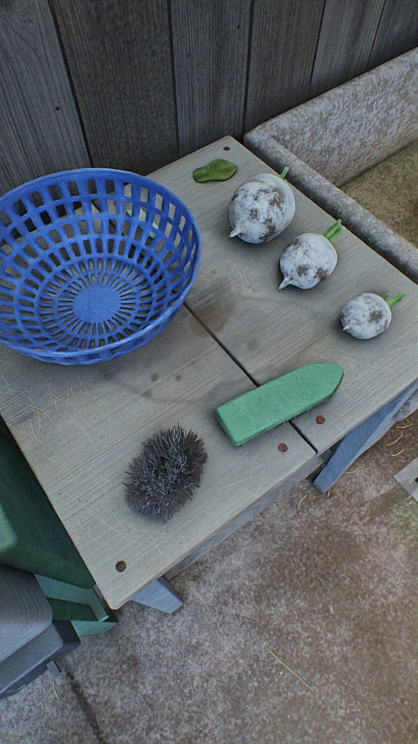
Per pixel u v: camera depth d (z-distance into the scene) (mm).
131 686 1066
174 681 1068
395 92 945
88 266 676
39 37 547
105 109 657
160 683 1067
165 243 639
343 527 1219
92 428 557
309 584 1156
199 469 513
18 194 613
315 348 601
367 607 1128
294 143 872
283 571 1172
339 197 732
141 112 694
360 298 573
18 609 526
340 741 1007
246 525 1229
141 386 582
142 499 477
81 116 643
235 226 653
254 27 708
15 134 611
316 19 766
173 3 611
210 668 1078
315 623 1115
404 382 574
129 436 551
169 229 710
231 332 617
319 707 1036
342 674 1065
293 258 602
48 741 1022
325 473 1162
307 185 760
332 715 1029
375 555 1184
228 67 734
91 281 663
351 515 1233
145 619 1130
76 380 589
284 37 750
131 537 496
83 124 659
